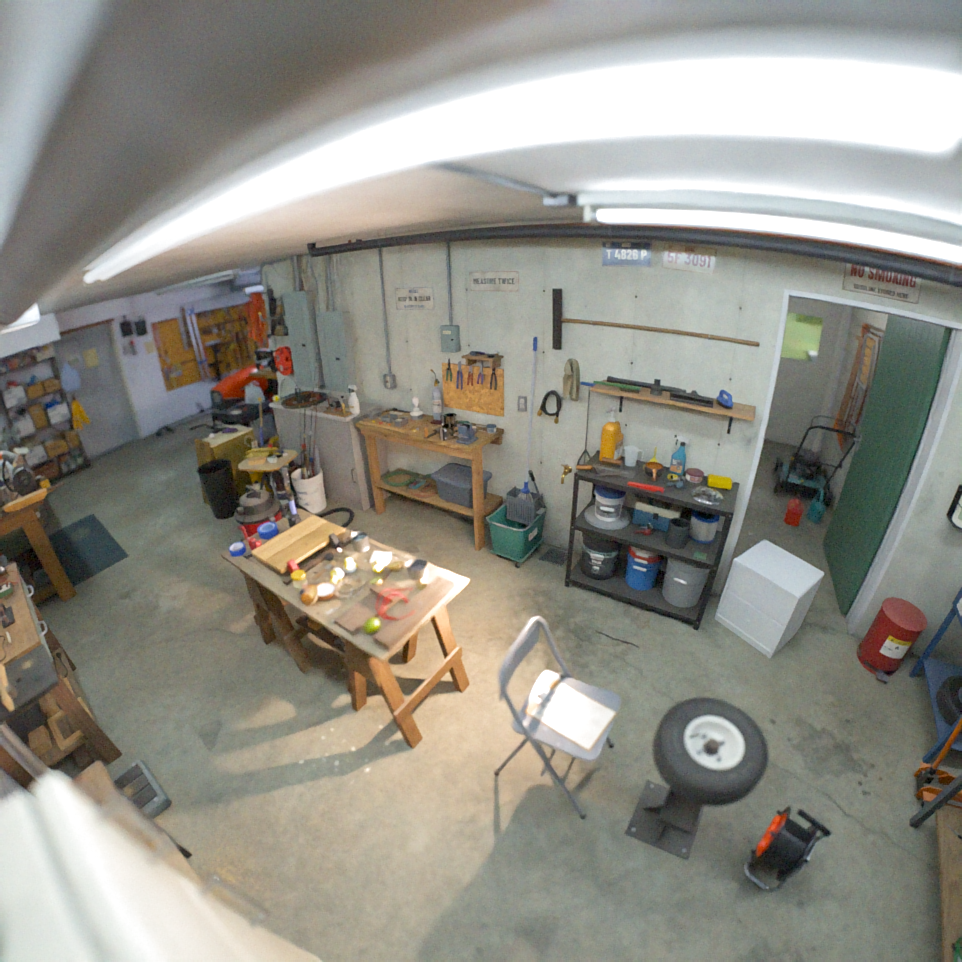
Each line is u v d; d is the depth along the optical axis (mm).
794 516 3614
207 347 7213
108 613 2883
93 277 1252
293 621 2896
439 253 3043
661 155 769
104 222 296
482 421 3489
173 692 2303
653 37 272
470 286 3031
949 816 1178
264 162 592
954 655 2026
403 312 3454
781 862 1234
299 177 565
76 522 4130
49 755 1594
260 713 2229
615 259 2419
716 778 1211
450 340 3249
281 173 572
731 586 2579
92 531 3952
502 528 3249
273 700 2314
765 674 2301
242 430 4447
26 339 3985
